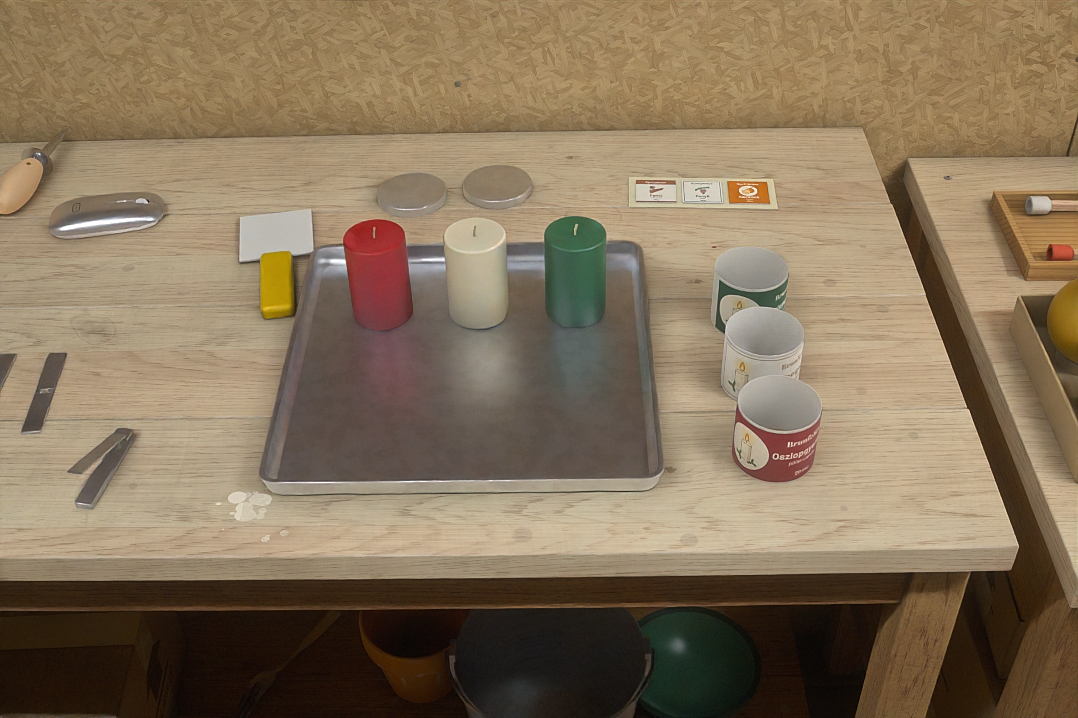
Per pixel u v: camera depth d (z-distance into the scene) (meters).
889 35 1.294
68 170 1.328
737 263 1.113
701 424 1.013
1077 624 0.987
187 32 1.295
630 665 1.491
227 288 1.164
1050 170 1.361
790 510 0.941
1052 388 1.052
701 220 1.231
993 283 1.211
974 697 1.404
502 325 1.107
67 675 1.418
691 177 1.290
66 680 1.412
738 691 1.584
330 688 1.635
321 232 1.229
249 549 0.923
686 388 1.046
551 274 1.076
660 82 1.331
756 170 1.298
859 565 0.922
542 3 1.274
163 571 0.929
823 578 0.974
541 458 0.982
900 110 1.351
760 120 1.360
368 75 1.327
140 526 0.942
